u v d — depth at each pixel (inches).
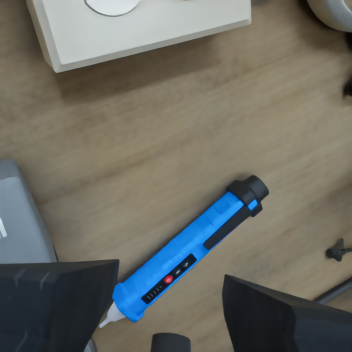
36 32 7.80
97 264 6.08
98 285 6.13
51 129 8.90
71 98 8.81
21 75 8.23
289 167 12.46
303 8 10.42
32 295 4.40
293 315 4.47
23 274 4.46
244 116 10.97
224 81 10.27
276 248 13.72
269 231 13.23
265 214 12.84
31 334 4.50
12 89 8.26
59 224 9.89
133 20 7.31
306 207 13.53
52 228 9.86
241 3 8.07
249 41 10.13
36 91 8.46
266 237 13.29
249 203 11.08
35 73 8.32
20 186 7.85
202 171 11.10
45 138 8.92
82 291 5.44
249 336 5.76
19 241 7.60
